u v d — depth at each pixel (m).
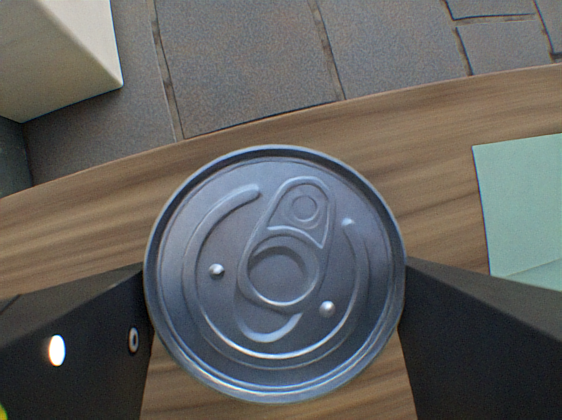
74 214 0.196
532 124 0.215
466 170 0.212
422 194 0.210
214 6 1.008
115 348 0.081
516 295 0.064
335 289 0.107
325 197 0.106
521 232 0.214
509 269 0.214
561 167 0.216
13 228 0.194
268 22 1.019
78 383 0.062
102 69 0.836
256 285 0.106
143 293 0.103
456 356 0.071
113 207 0.198
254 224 0.105
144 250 0.199
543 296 0.061
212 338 0.104
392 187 0.208
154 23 1.001
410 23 1.049
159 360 0.200
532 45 1.082
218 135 0.202
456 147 0.211
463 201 0.212
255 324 0.106
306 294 0.105
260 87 1.020
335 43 1.034
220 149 0.202
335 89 1.038
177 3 1.001
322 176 0.106
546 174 0.215
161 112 1.003
